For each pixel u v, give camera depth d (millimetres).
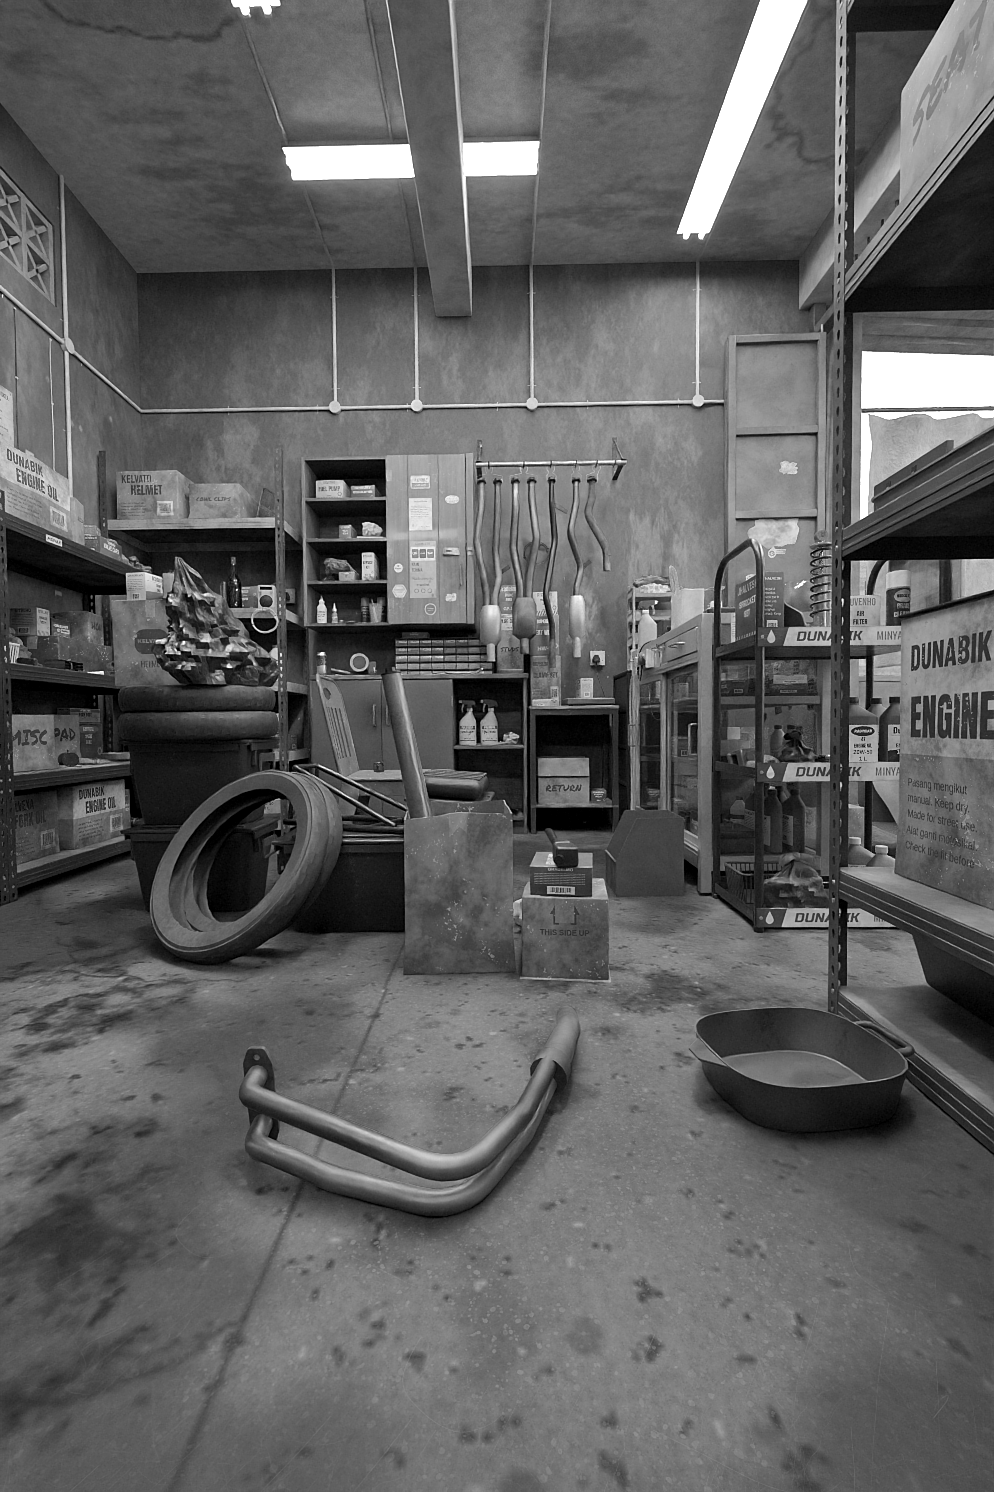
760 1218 806
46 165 3200
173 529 3742
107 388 3686
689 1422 571
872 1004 1277
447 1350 639
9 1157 933
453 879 1605
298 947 1814
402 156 3113
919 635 1223
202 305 3995
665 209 3538
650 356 3959
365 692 3636
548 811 4060
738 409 3814
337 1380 611
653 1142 955
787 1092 957
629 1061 1185
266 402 4008
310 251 3829
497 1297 698
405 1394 597
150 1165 914
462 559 3702
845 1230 786
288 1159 869
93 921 2075
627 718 3546
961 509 1169
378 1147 811
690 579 3999
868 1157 918
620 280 3948
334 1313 681
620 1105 1048
